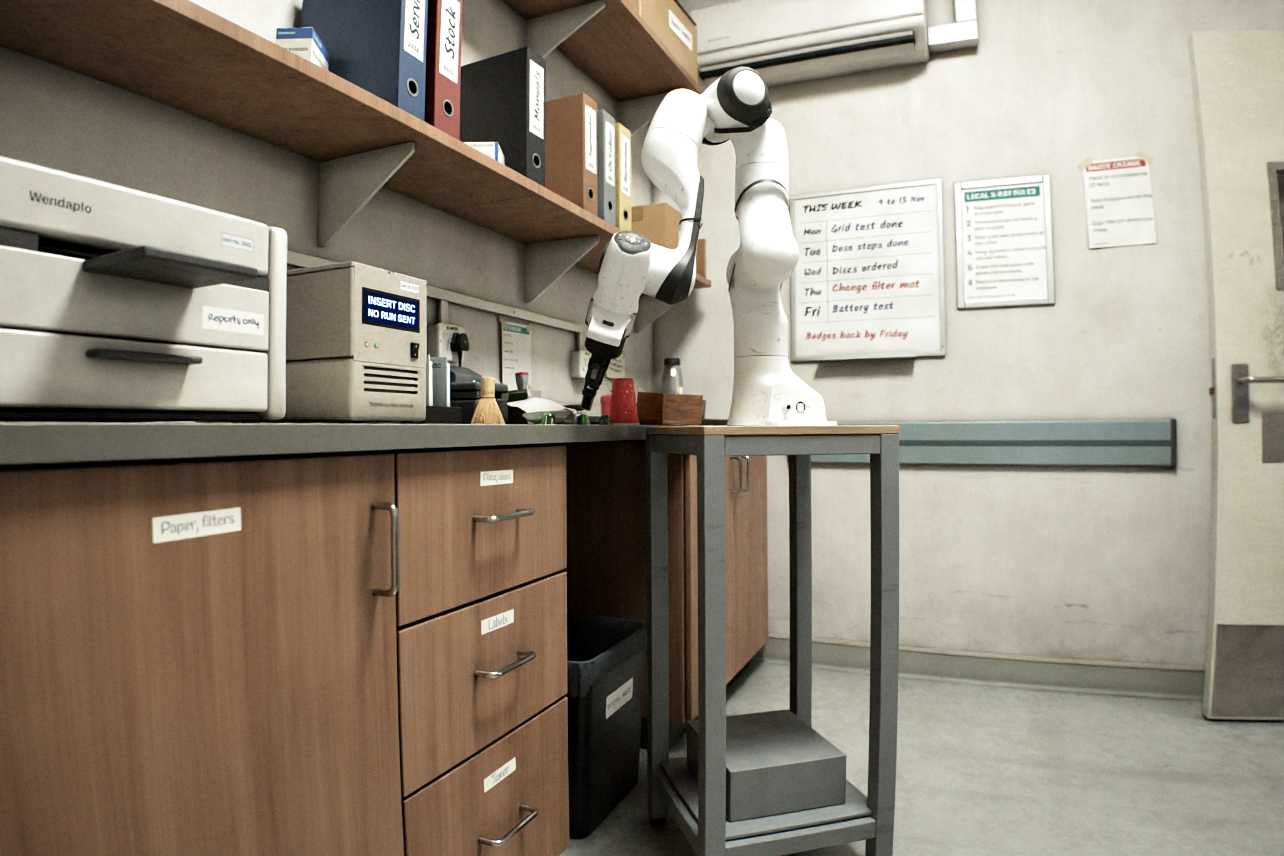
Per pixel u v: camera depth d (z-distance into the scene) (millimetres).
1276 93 2002
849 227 2722
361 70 1327
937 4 2595
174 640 693
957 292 2570
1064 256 2438
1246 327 2047
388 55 1303
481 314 1976
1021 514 2495
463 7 1898
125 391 743
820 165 2774
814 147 2783
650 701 1654
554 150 1975
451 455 1092
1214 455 2098
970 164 2559
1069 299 2433
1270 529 2022
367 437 912
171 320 793
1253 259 2038
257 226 896
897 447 1405
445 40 1412
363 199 1415
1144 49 2319
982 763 1917
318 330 1114
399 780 980
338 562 893
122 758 636
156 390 776
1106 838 1498
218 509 744
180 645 699
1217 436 2076
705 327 2958
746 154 1510
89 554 620
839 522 2745
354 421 1109
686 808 1465
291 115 1231
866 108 2704
